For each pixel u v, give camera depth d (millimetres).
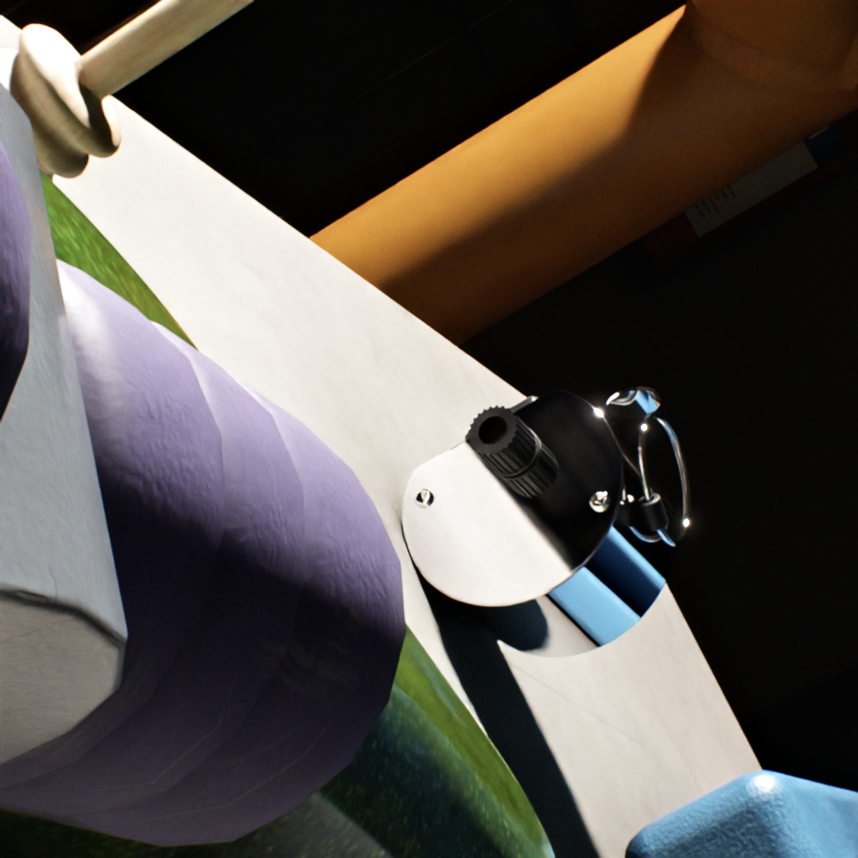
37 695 60
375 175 2683
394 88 2700
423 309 895
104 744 69
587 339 2527
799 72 848
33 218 62
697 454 2445
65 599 54
